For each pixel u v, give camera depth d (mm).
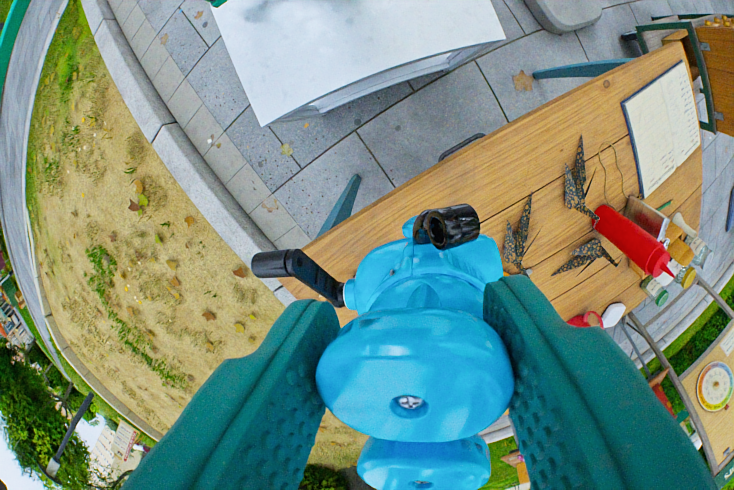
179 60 849
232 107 989
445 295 71
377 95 956
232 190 1192
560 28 629
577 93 279
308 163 1116
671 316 1516
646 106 245
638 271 378
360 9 392
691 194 304
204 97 959
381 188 1154
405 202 396
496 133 337
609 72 254
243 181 1166
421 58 443
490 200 383
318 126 1032
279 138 1063
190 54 840
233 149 1088
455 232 70
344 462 2588
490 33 393
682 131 237
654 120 252
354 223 419
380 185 1147
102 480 3939
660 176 300
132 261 1234
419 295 69
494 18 372
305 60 452
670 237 321
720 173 713
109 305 1337
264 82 476
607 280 443
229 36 415
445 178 372
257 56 445
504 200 381
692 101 192
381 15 397
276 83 478
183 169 1024
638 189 333
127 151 949
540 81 841
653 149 280
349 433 2119
